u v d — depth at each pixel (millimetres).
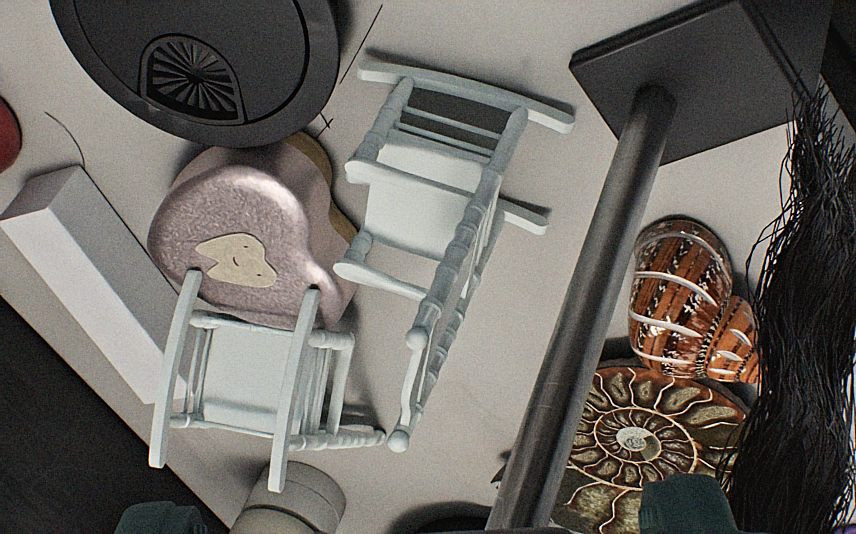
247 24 435
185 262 500
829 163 339
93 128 517
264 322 509
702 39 411
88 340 600
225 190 471
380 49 456
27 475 586
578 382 342
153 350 547
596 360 352
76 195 526
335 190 501
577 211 475
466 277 432
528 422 333
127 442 631
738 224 458
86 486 608
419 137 430
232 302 506
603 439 522
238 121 462
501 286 508
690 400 495
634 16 420
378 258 517
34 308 596
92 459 614
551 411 334
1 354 593
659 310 450
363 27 452
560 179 468
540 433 329
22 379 597
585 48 432
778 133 432
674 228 458
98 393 622
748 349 456
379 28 450
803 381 294
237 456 622
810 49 430
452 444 573
